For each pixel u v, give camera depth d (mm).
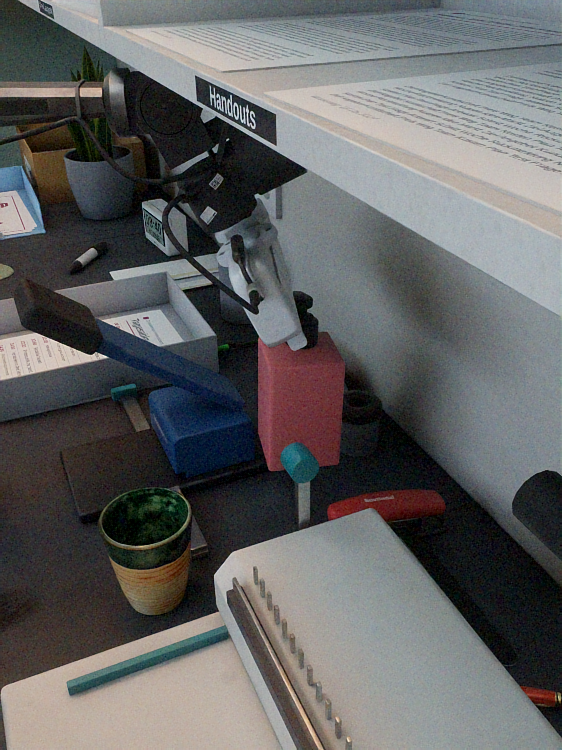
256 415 978
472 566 742
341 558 610
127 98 605
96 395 1010
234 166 636
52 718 557
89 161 1640
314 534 634
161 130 612
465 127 261
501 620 684
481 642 538
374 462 889
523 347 694
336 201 984
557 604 699
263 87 340
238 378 1060
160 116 606
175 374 796
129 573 651
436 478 862
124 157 1598
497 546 766
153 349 816
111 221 1644
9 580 733
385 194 239
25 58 1926
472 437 807
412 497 764
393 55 413
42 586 726
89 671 592
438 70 376
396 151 239
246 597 582
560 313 177
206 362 1058
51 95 602
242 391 1030
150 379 1033
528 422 712
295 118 289
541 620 683
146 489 697
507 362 721
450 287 783
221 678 585
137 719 556
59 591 720
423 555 744
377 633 544
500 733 476
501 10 609
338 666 520
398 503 753
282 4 622
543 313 658
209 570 741
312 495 838
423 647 533
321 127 271
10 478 870
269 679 518
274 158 624
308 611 563
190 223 1627
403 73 369
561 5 551
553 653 652
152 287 1243
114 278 1365
